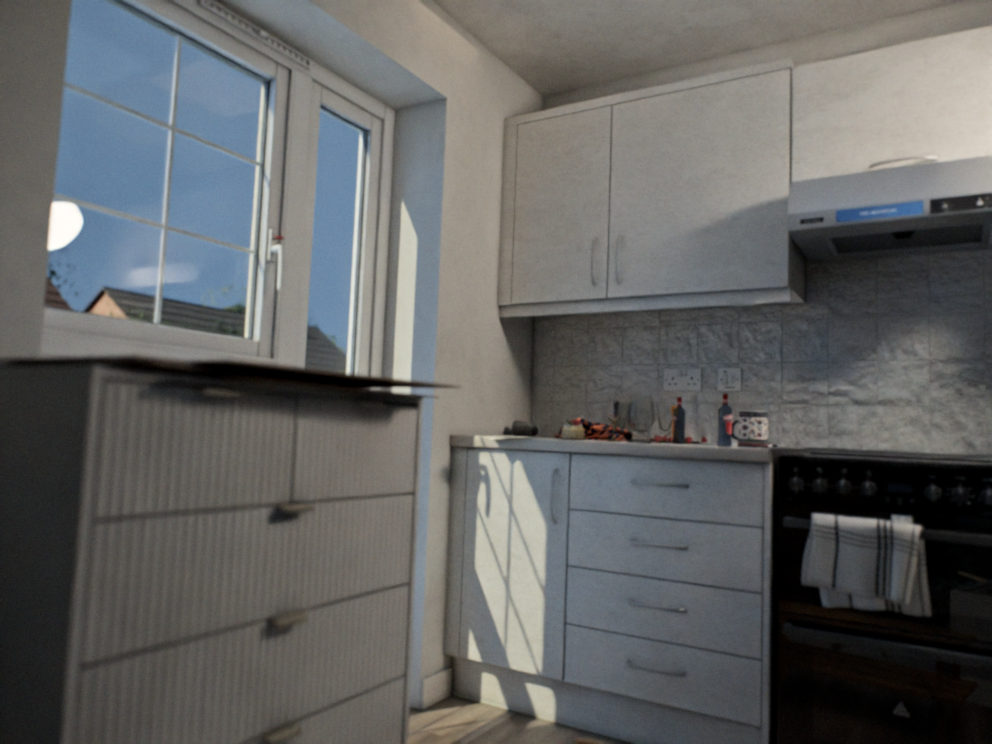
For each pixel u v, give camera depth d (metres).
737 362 2.710
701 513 2.159
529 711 2.441
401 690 1.663
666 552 2.202
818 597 1.989
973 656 1.762
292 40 2.278
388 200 2.706
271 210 2.253
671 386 2.820
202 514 1.217
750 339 2.692
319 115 2.428
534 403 3.131
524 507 2.463
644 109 2.653
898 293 2.457
